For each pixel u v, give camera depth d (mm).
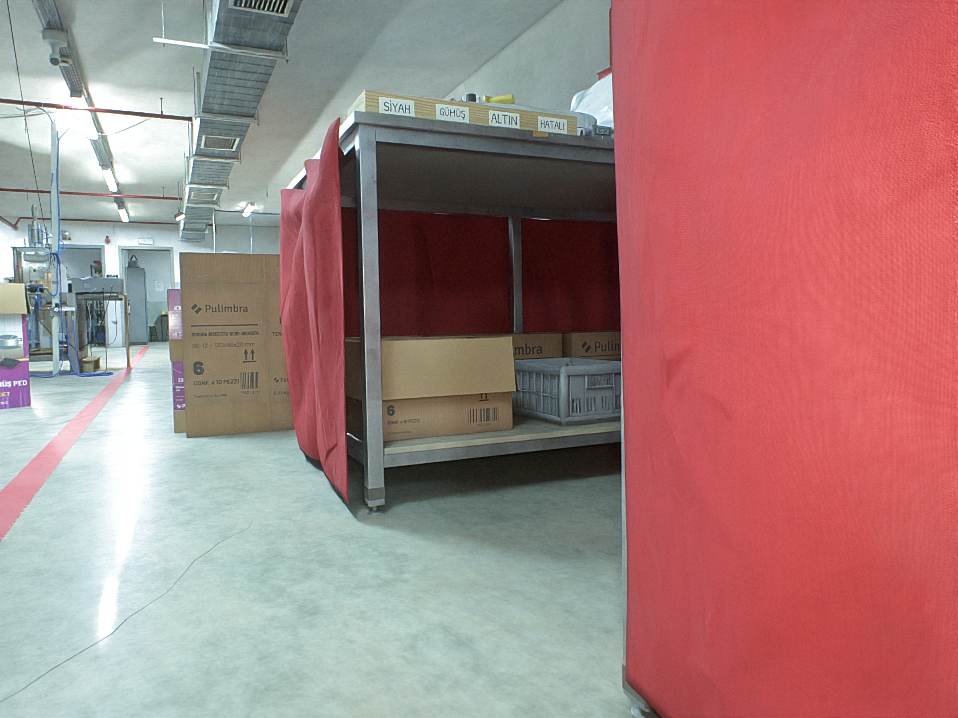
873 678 477
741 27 530
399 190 2416
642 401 682
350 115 1588
